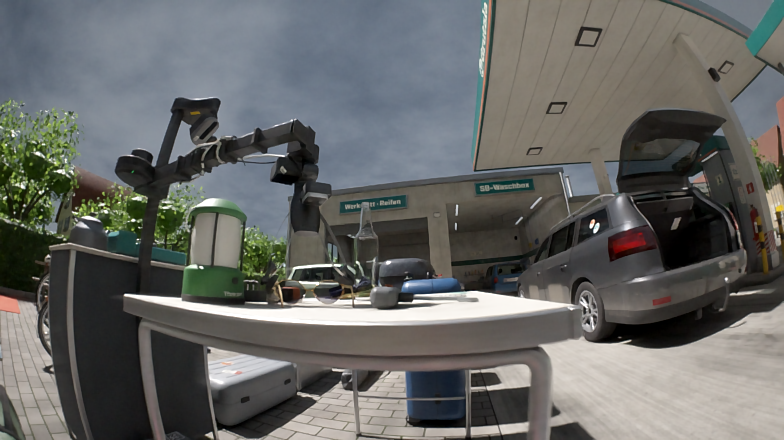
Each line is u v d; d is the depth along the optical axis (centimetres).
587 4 255.7
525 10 291.9
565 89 451.7
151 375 27.9
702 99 364.6
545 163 790.9
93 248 49.5
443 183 982.9
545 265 345.0
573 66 387.0
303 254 1019.1
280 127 51.2
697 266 123.2
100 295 48.0
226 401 93.3
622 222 174.8
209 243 37.1
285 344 22.3
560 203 910.3
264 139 51.6
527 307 22.6
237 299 38.1
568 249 276.6
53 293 41.1
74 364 31.8
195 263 36.3
